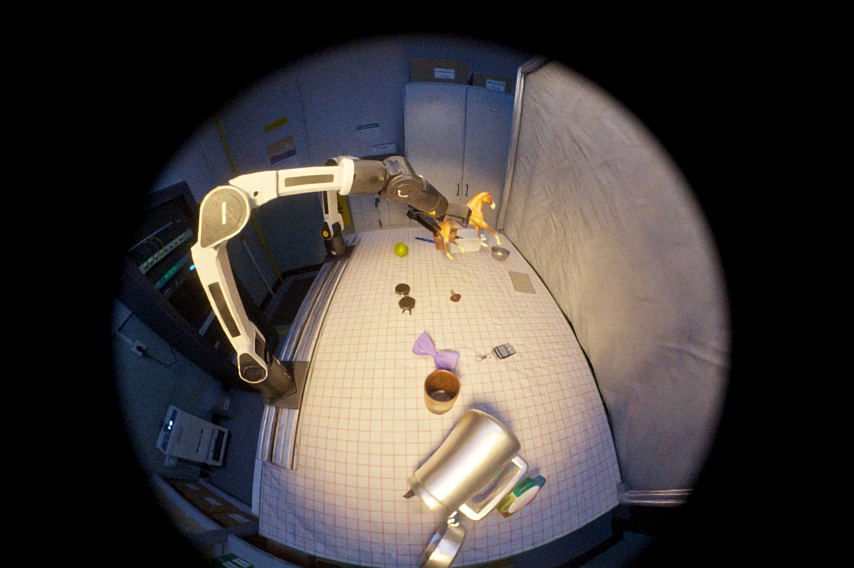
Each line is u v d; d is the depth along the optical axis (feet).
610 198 0.821
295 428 1.128
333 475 1.022
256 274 5.479
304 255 6.837
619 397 1.044
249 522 1.558
